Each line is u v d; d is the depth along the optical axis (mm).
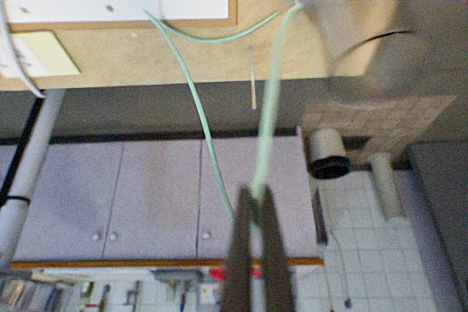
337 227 2128
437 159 1973
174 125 1855
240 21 281
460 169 1925
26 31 290
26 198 850
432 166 1952
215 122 1827
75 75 345
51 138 1972
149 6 264
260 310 1903
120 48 310
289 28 288
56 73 337
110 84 359
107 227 1588
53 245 1559
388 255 2017
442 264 1978
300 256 1460
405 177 2289
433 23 1202
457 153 1980
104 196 1677
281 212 1572
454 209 1807
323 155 1787
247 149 1769
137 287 1958
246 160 1734
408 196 2215
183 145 1809
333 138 1833
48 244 1563
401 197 2206
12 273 770
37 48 305
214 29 289
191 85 191
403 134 1957
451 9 1146
